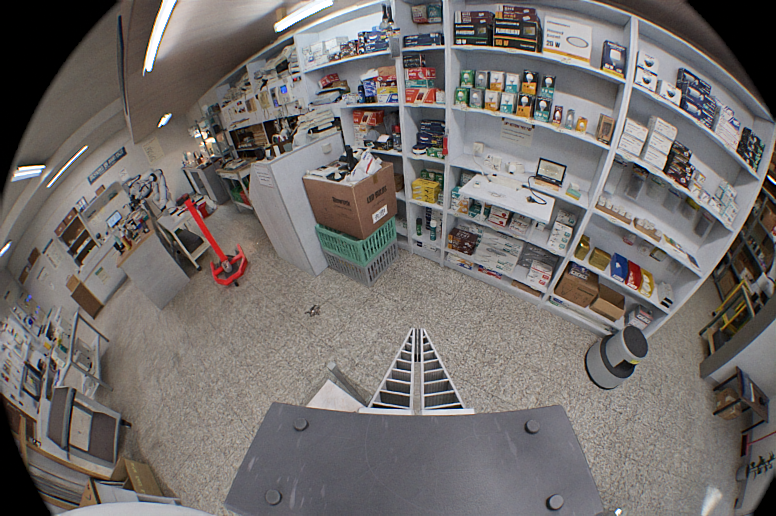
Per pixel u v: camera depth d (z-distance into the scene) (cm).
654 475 78.4
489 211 159.0
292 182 153.9
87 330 199.2
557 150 110.8
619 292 142.5
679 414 98.7
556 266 161.7
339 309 195.2
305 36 108.3
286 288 214.5
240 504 5.2
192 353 173.0
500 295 193.1
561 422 8.1
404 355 16.7
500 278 189.9
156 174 155.1
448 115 115.2
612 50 38.9
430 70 102.2
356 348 172.2
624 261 122.5
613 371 119.7
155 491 81.2
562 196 111.3
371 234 176.6
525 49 64.9
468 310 186.3
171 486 93.6
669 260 97.9
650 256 108.3
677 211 77.0
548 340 163.3
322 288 211.0
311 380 157.8
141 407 132.7
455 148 137.9
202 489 99.5
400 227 222.8
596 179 97.7
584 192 115.6
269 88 157.6
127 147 241.7
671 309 98.3
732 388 72.9
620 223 96.6
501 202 112.0
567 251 134.7
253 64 145.3
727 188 35.9
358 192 142.1
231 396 149.0
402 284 207.4
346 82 145.9
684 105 30.7
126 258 150.0
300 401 148.1
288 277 223.6
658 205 85.7
